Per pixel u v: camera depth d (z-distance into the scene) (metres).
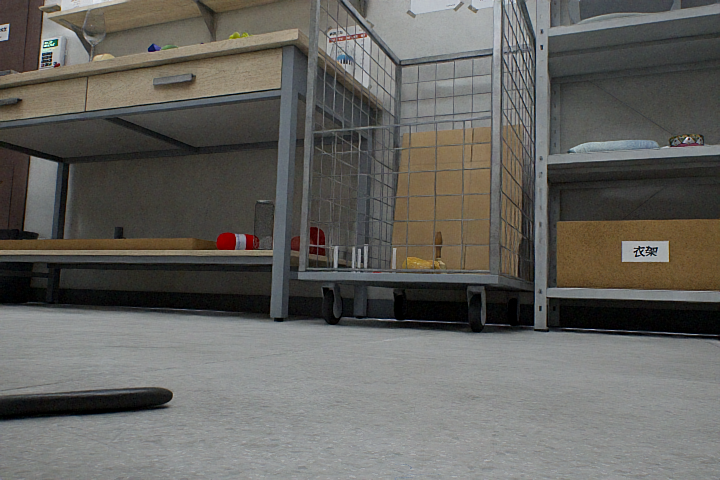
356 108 2.376
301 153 2.695
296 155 2.704
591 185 2.182
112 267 2.882
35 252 2.322
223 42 1.986
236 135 2.563
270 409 0.393
